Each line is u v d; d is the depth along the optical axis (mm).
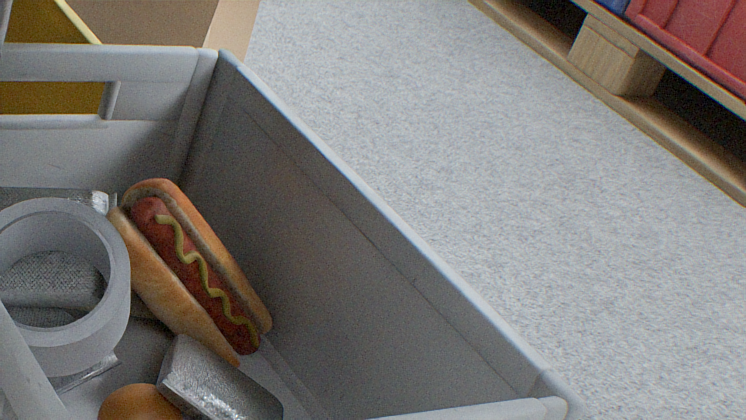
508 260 1954
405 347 812
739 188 2309
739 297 2026
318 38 2485
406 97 2355
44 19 1334
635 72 2508
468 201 2080
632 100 2533
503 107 2419
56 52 905
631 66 2493
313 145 877
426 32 2640
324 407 888
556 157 2293
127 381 887
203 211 1003
